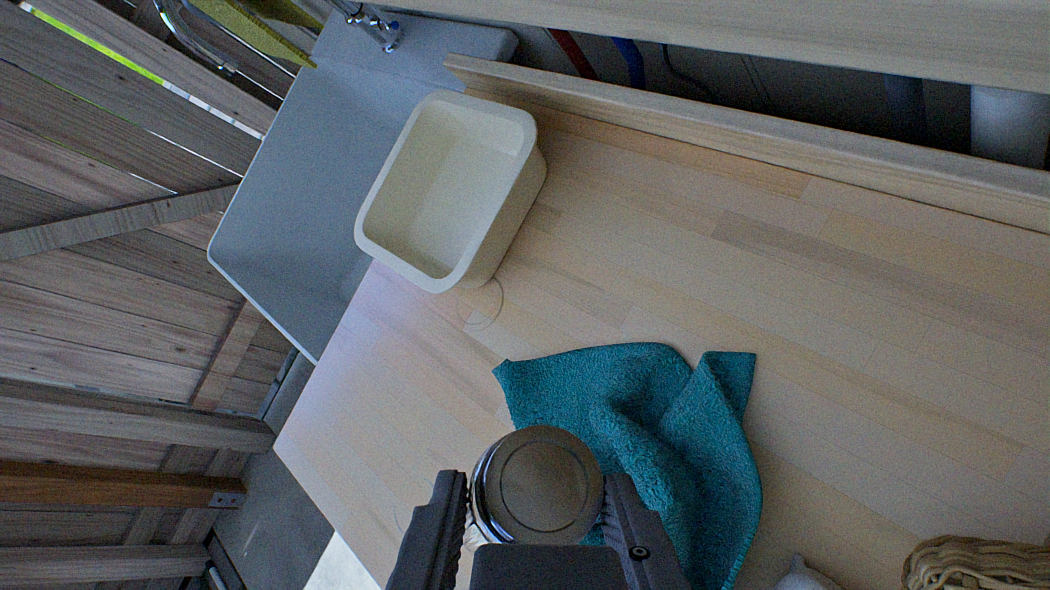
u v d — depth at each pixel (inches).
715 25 4.32
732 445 18.80
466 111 28.57
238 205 49.25
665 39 4.86
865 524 17.16
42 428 71.93
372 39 43.27
